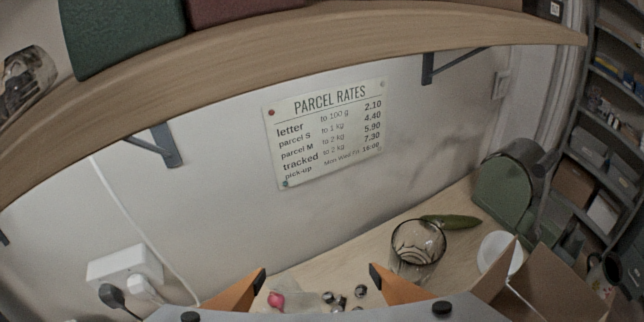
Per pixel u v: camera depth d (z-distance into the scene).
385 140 0.485
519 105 1.366
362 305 0.450
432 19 0.083
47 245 0.256
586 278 0.326
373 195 0.559
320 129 0.402
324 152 0.430
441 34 0.088
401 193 0.608
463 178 0.688
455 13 0.086
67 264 0.293
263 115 0.347
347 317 0.065
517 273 0.291
